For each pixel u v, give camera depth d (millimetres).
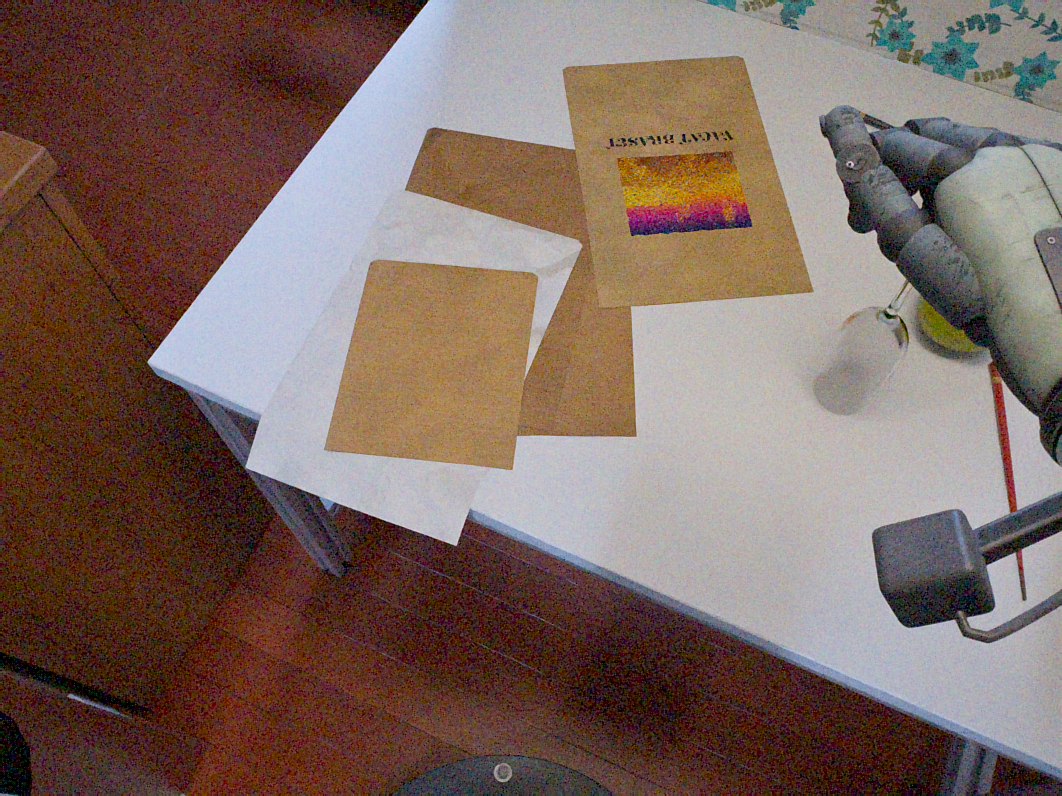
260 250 898
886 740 1328
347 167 951
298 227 912
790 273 880
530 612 1425
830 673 712
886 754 1318
